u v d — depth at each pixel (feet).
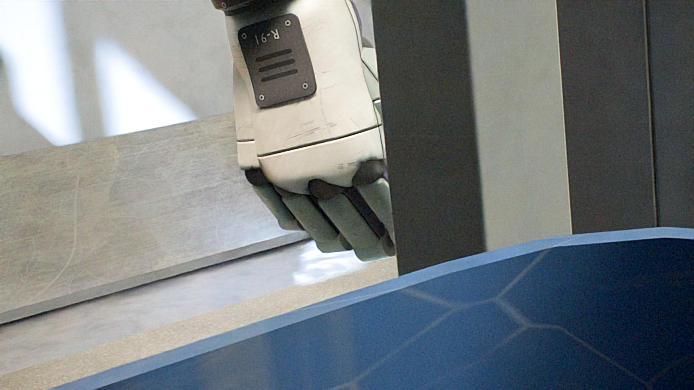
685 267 1.009
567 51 1.794
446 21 1.172
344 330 0.907
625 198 1.810
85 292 6.033
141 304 5.964
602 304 1.025
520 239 1.234
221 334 0.867
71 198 5.929
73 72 5.873
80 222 5.973
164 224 6.277
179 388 0.820
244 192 6.575
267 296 5.955
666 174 1.790
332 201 1.884
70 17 5.834
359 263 6.389
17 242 5.774
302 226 2.013
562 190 1.268
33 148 5.782
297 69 1.846
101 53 5.957
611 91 1.780
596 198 1.826
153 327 5.621
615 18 1.753
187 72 6.277
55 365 5.220
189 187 6.350
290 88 1.855
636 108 1.774
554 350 1.029
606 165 1.808
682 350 1.025
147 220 6.211
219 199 6.477
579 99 1.803
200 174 6.385
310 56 1.839
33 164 5.786
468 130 1.183
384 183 1.852
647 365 1.034
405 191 1.270
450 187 1.219
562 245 1.018
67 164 5.897
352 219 1.904
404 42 1.222
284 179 1.890
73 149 5.909
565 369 1.035
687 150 1.781
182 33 6.234
